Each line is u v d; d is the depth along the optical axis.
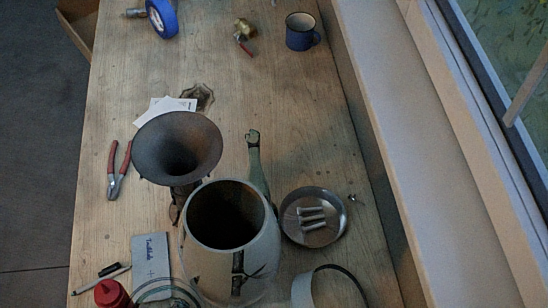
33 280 1.936
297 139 1.239
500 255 0.688
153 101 1.299
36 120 2.410
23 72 2.600
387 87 0.868
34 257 1.994
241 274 0.776
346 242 1.081
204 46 1.425
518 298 0.651
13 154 2.289
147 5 1.395
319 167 1.192
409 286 0.970
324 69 1.381
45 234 2.056
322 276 1.035
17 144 2.323
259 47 1.427
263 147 1.223
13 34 2.778
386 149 0.792
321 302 1.003
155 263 1.036
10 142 2.329
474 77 0.749
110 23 1.480
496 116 0.698
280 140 1.236
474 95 0.727
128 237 1.076
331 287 1.021
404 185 0.752
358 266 1.049
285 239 1.082
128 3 1.536
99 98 1.305
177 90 1.325
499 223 0.652
